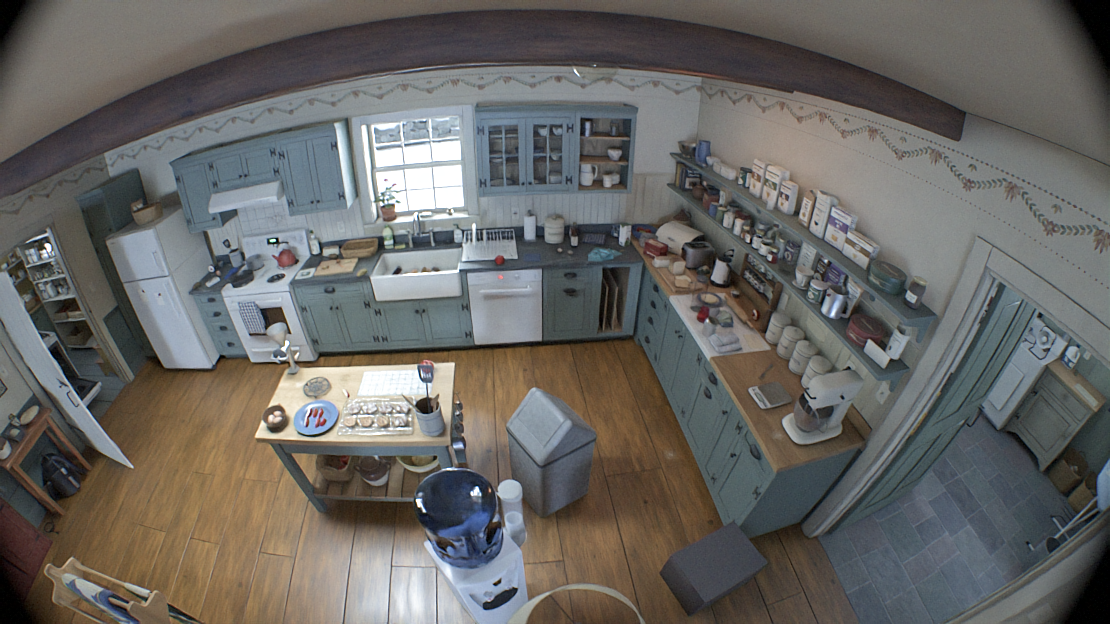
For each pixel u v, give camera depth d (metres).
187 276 3.056
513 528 1.548
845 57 0.823
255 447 2.727
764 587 1.890
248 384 3.338
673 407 3.108
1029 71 0.253
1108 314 0.504
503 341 3.818
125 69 0.423
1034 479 1.913
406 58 0.834
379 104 3.083
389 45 0.808
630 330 3.933
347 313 3.480
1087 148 0.431
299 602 1.745
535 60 0.887
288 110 2.945
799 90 0.964
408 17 0.777
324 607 1.755
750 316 2.777
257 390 3.283
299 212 3.178
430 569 2.084
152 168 2.873
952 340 1.230
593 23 0.837
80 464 2.086
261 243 3.476
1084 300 0.598
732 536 1.965
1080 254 0.603
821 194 1.884
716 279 3.113
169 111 0.755
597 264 3.467
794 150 2.240
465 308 3.588
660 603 1.898
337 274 3.288
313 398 2.125
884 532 2.020
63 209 2.141
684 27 0.853
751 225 2.884
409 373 2.346
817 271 2.101
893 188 1.507
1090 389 1.648
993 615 0.690
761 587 1.894
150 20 0.266
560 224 3.674
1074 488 1.626
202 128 2.820
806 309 2.322
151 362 3.457
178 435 2.674
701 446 2.606
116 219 2.582
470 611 1.507
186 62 0.606
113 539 1.655
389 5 0.612
